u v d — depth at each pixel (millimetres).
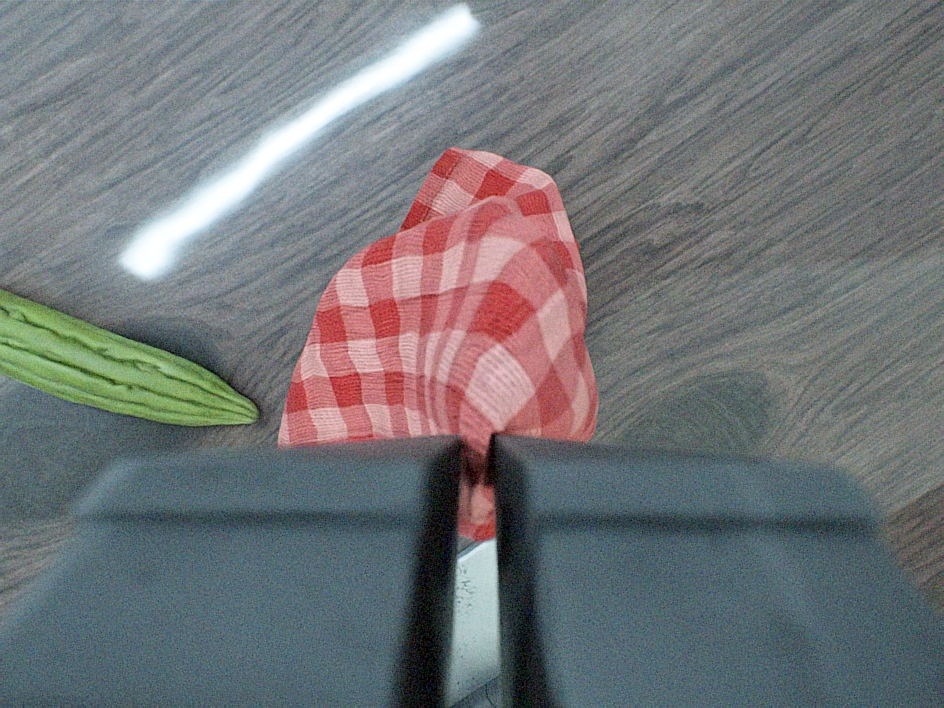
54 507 272
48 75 249
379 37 253
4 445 267
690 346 275
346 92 255
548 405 134
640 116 261
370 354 223
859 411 283
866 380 281
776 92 263
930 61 264
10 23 246
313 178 259
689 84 261
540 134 261
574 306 149
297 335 267
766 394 280
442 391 140
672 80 260
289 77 253
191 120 254
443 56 255
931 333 280
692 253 270
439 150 260
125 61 250
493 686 276
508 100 258
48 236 257
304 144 257
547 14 255
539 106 259
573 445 71
